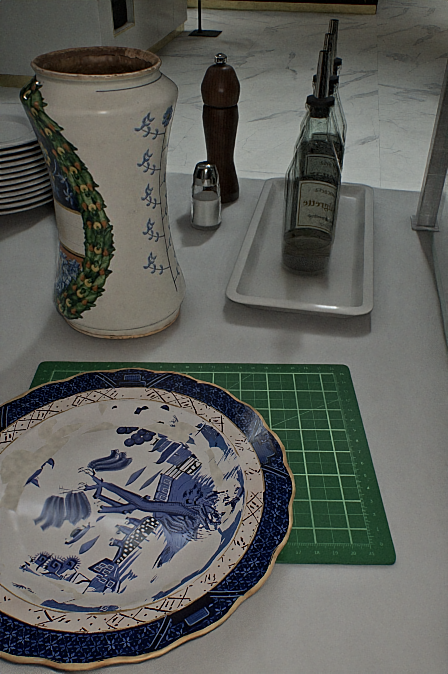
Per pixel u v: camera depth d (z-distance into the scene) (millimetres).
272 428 541
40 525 451
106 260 599
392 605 413
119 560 428
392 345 647
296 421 549
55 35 4573
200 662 382
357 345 647
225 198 929
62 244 616
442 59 5749
